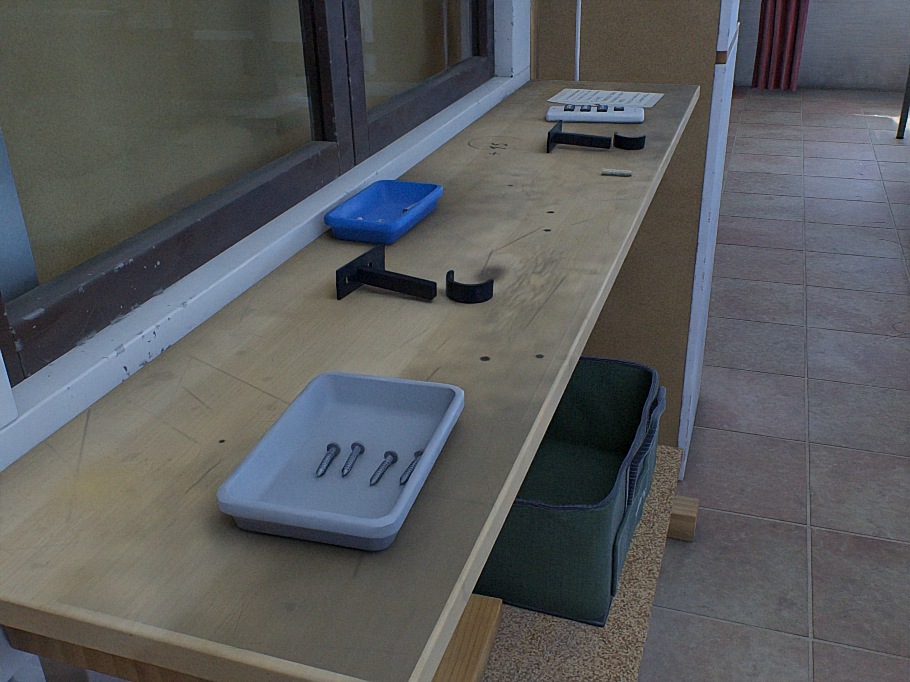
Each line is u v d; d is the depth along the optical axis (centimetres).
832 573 161.4
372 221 76.0
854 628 149.4
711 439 201.3
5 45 62.5
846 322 252.7
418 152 100.5
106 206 74.2
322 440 49.2
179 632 37.0
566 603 123.6
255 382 55.9
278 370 57.3
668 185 162.3
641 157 99.9
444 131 107.8
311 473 46.4
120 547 42.0
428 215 83.9
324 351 59.5
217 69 86.7
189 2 81.3
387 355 58.7
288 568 40.4
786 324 252.6
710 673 141.7
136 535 42.8
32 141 65.9
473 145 106.5
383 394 51.5
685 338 173.9
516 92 133.6
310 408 50.4
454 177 94.8
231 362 58.4
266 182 75.8
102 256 60.8
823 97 515.4
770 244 308.6
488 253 74.7
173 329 61.1
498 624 122.3
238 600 38.6
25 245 58.0
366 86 119.0
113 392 55.2
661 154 100.8
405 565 40.4
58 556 41.5
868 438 200.0
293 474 46.4
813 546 168.1
